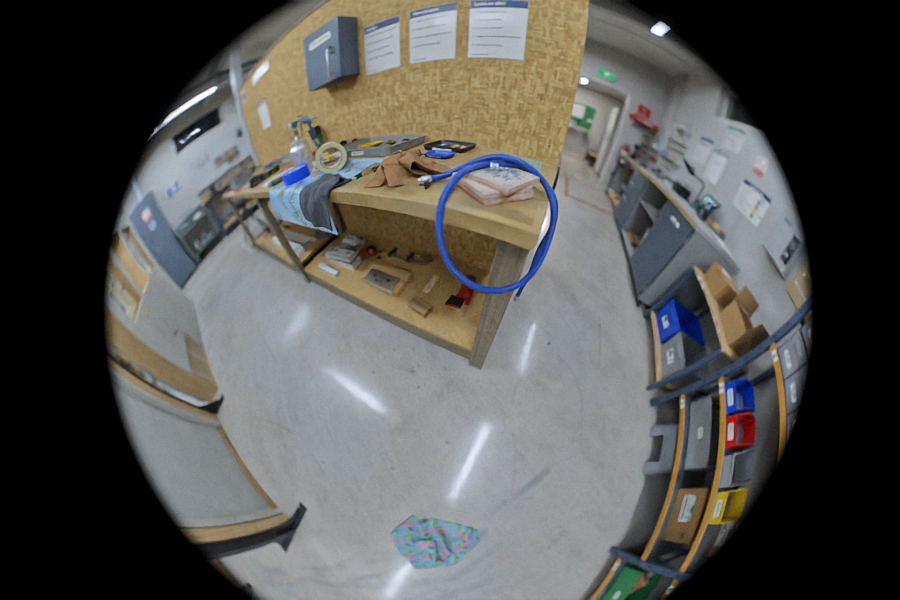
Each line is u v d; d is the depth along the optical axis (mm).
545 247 445
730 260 528
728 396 321
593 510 598
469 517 646
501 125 565
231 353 983
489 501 694
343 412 902
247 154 1796
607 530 494
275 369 981
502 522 625
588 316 1285
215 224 1882
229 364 931
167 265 908
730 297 489
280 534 325
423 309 1034
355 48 310
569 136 4350
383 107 615
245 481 485
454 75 433
